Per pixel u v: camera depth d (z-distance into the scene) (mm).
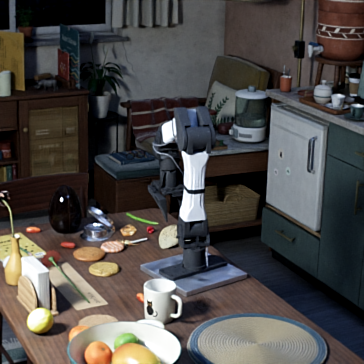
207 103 5093
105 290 2381
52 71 5123
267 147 4402
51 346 2078
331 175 3875
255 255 4569
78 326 2080
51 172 4845
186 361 2029
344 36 4041
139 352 1907
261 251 4622
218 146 4301
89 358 1939
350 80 4125
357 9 4007
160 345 2008
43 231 2779
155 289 2244
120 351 1925
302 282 4263
